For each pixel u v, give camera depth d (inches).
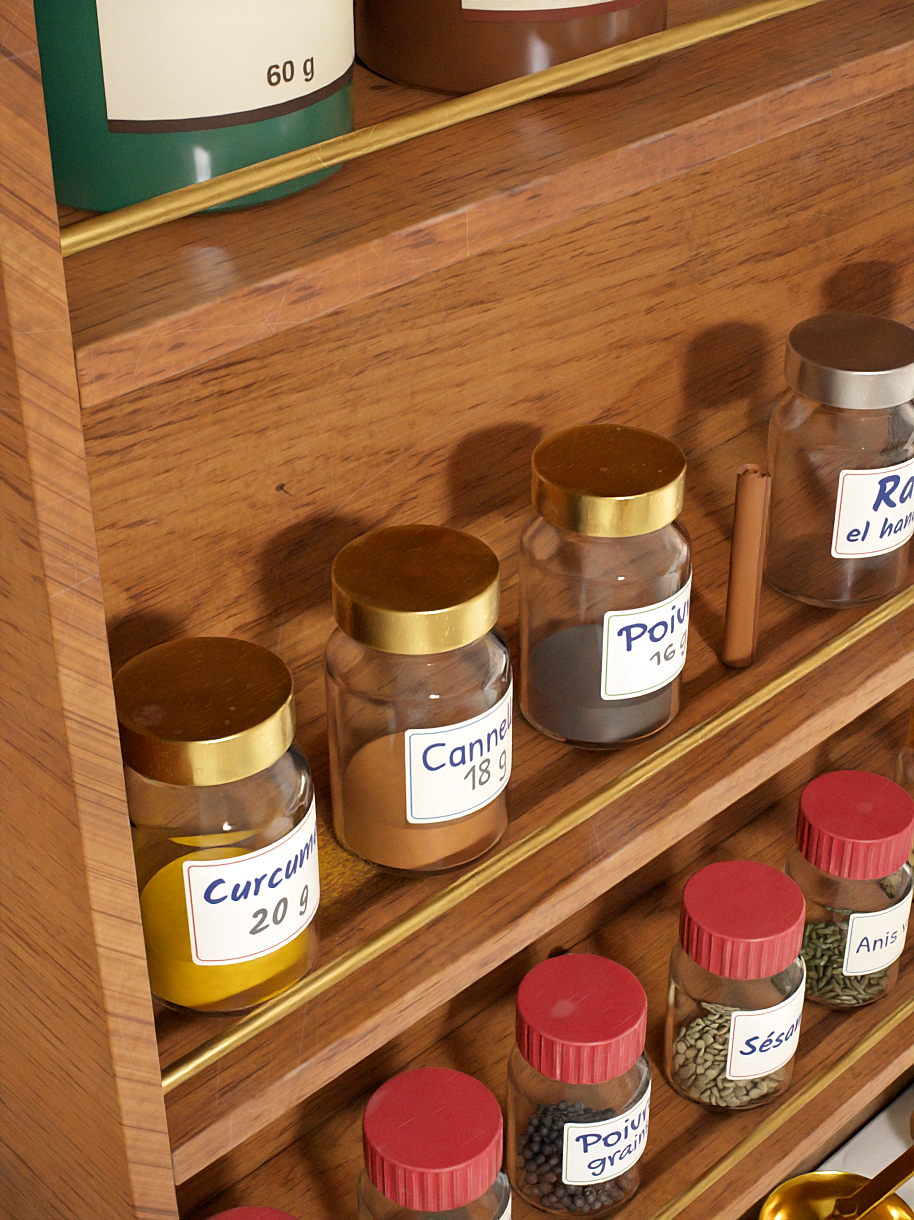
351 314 27.03
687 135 20.77
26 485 16.56
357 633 23.42
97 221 16.07
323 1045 22.72
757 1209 50.20
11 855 19.91
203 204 16.69
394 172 19.59
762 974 32.51
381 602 23.13
